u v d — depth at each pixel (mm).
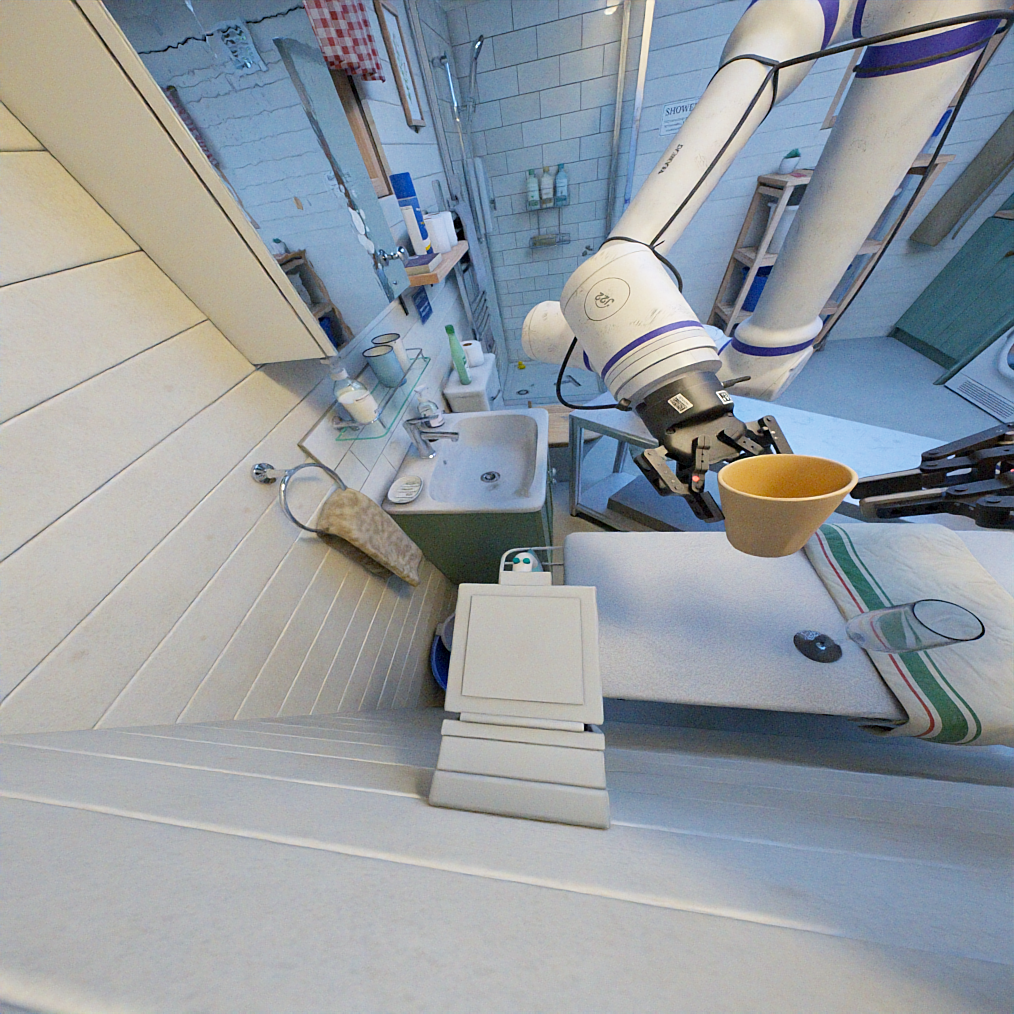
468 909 110
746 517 271
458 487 1096
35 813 154
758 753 570
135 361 399
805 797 291
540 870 137
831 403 2159
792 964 96
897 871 161
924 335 2331
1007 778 495
